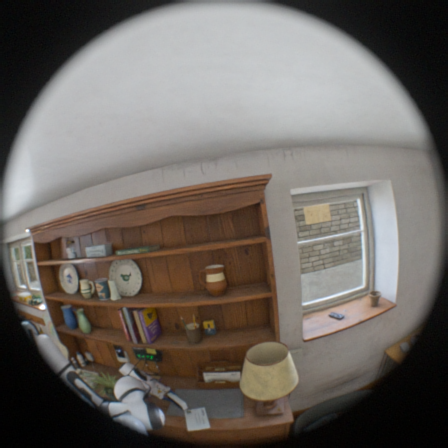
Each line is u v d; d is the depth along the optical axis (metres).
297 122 0.738
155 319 1.013
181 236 1.051
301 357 1.004
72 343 1.045
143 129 0.632
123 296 1.015
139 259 1.066
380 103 0.498
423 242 0.978
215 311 1.038
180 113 0.584
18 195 0.757
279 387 0.574
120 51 0.252
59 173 0.748
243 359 1.026
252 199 0.850
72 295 1.009
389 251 1.108
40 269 0.961
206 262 1.043
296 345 1.043
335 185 1.102
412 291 0.980
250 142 0.937
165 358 1.056
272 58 0.357
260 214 0.914
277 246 1.057
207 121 0.673
